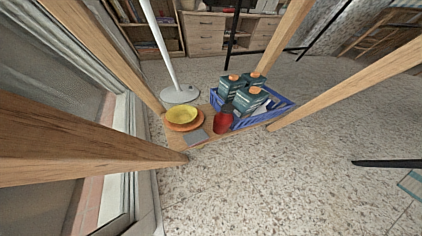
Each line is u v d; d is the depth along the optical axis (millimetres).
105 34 198
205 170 434
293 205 367
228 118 279
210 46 1287
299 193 392
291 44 1650
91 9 507
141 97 350
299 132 592
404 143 569
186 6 1010
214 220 334
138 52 1202
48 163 52
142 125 546
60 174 70
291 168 454
